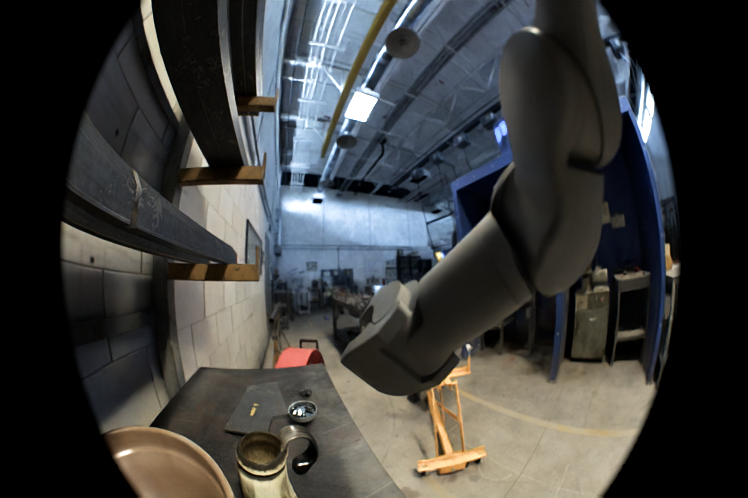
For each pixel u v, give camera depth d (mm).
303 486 200
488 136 6802
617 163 794
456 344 132
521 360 1917
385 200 11453
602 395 483
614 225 995
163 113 298
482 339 2662
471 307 114
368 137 7030
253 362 1968
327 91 4943
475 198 3010
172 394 318
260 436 172
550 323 2003
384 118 6227
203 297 820
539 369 1529
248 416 344
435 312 132
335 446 318
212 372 526
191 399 322
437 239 11686
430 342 138
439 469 792
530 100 54
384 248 11050
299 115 4489
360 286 10155
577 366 1118
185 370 493
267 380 580
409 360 155
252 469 114
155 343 323
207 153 432
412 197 11435
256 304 2641
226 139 410
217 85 244
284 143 7031
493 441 910
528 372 1588
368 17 2807
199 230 300
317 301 8705
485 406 1359
